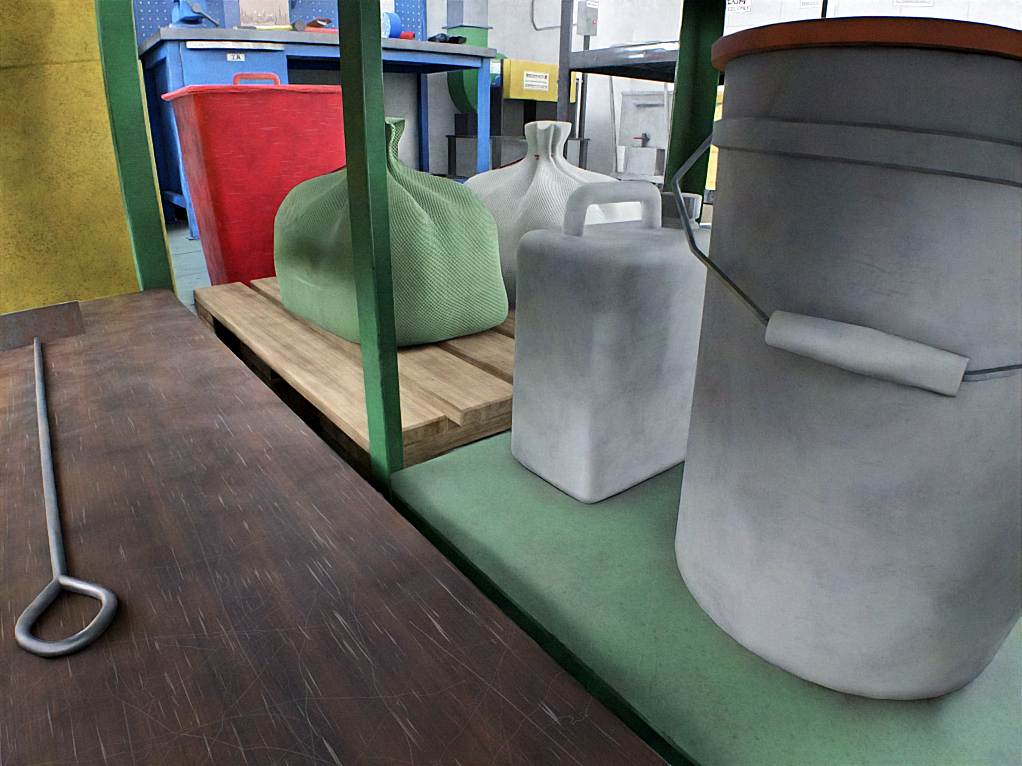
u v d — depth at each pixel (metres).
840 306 0.285
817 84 0.261
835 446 0.311
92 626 0.291
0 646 0.282
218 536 0.376
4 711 0.247
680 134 0.692
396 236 0.790
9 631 0.292
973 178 0.225
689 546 0.449
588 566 0.481
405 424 0.648
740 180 0.327
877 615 0.333
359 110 0.427
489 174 1.098
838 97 0.255
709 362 0.392
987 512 0.286
